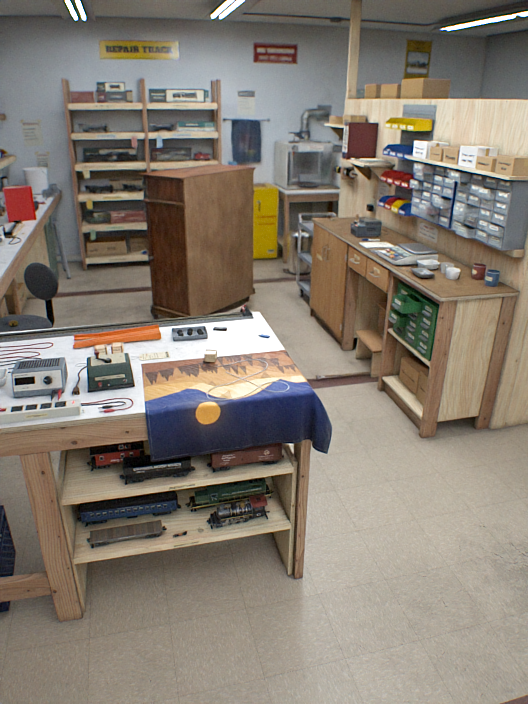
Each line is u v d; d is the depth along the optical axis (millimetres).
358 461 3034
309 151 6327
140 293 5631
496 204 2890
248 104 6486
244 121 6473
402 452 3115
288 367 2064
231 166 4982
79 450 2113
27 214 4552
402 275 3245
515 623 2061
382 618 2090
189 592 2197
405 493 2784
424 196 3609
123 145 6332
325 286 4583
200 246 4590
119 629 2028
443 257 3596
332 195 6525
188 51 6085
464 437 3260
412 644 1984
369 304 4282
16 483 2807
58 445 1732
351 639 2005
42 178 5890
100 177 6395
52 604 2123
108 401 1816
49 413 1701
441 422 3414
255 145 6655
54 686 1808
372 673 1877
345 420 3426
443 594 2196
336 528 2549
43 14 5498
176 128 6400
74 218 6533
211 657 1930
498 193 2865
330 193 6483
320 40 6380
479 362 3126
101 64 5921
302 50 6379
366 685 1836
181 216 4379
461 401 3215
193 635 2013
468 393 3203
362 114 4677
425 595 2192
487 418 3316
